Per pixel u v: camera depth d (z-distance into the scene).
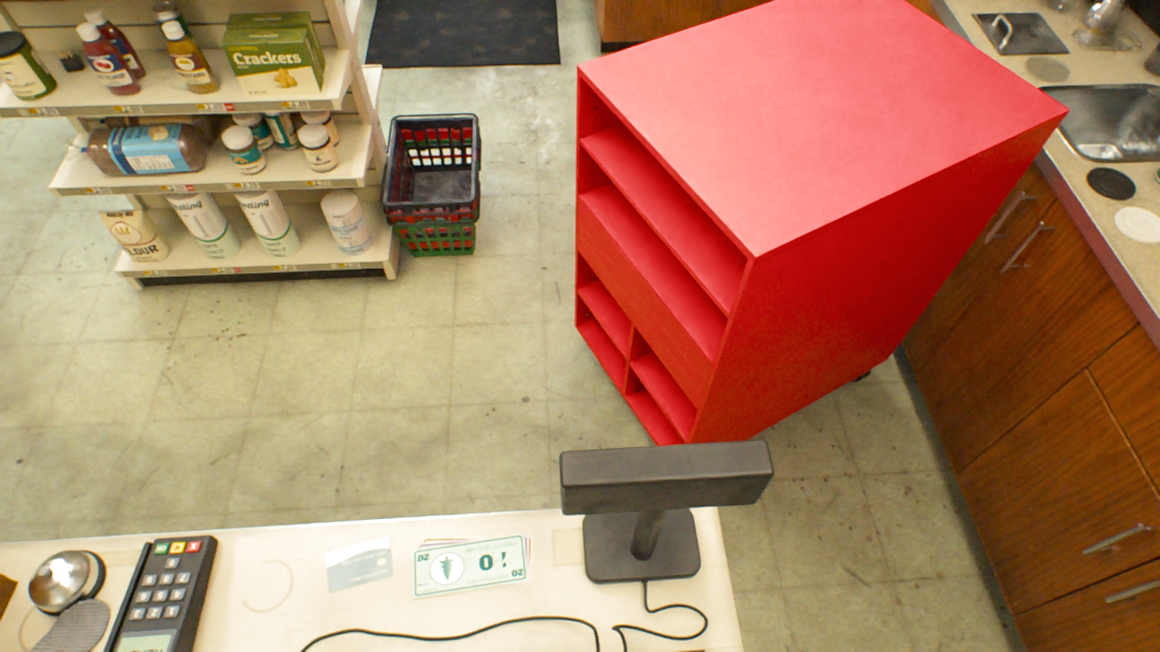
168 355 2.185
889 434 2.082
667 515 0.957
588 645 0.878
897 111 1.338
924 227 1.419
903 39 1.481
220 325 2.256
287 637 0.876
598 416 2.094
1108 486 1.372
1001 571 1.717
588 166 1.628
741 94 1.357
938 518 1.933
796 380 1.773
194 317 2.272
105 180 1.958
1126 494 1.330
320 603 0.900
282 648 0.868
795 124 1.308
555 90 3.013
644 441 2.050
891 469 2.016
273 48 1.682
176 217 2.353
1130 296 1.288
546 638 0.882
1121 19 1.797
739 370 1.483
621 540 0.935
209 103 1.766
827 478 1.995
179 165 1.934
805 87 1.375
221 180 1.968
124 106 1.756
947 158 1.262
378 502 1.923
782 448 2.047
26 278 2.349
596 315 1.949
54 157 2.696
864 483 1.989
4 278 2.347
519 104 2.953
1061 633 1.520
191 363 2.170
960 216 1.485
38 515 1.880
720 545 0.956
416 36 3.221
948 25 1.816
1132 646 1.332
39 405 2.073
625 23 2.987
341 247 2.246
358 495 1.933
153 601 0.857
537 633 0.885
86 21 1.811
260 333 2.241
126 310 2.282
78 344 2.201
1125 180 1.429
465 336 2.253
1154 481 1.266
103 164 1.909
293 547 0.941
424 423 2.067
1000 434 1.696
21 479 1.938
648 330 1.647
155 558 0.897
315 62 1.762
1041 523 1.567
